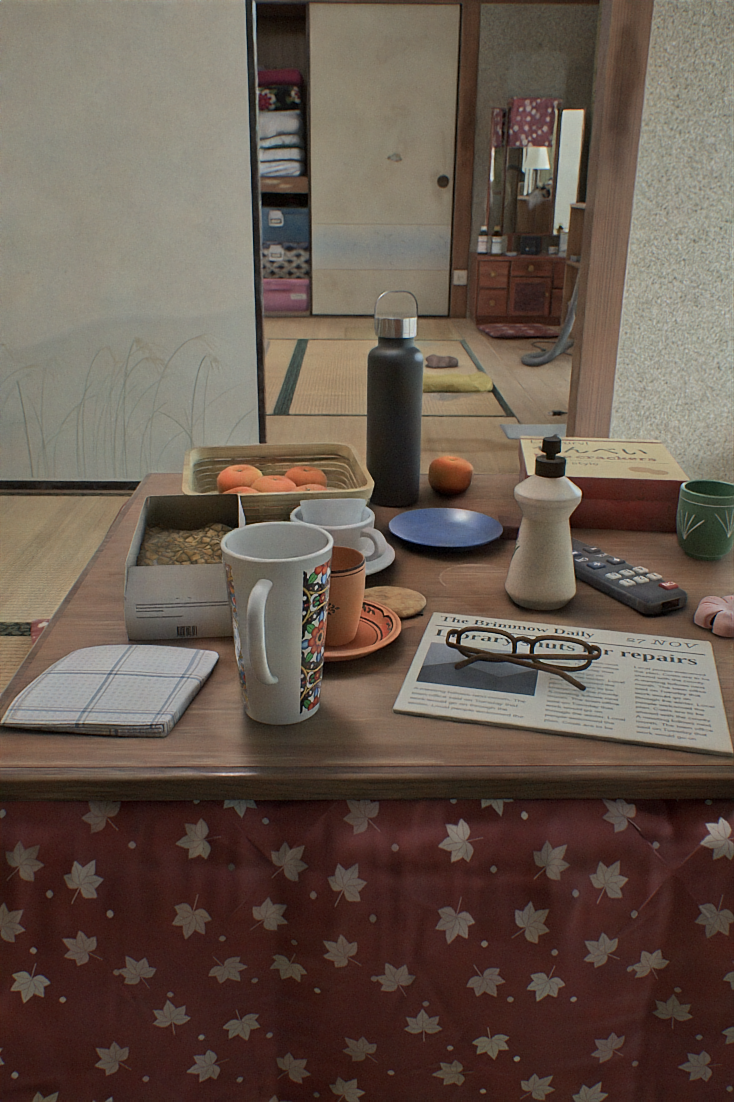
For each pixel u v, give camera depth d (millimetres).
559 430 3430
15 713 791
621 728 787
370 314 6138
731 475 2753
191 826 735
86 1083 755
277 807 757
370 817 738
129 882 729
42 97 2399
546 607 1006
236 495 1130
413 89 5676
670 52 2365
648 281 2559
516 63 5623
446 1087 781
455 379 4238
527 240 5738
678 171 2462
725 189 2478
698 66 2376
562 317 5534
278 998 775
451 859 731
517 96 5686
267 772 735
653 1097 789
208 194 2483
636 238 2520
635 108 2397
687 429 2704
